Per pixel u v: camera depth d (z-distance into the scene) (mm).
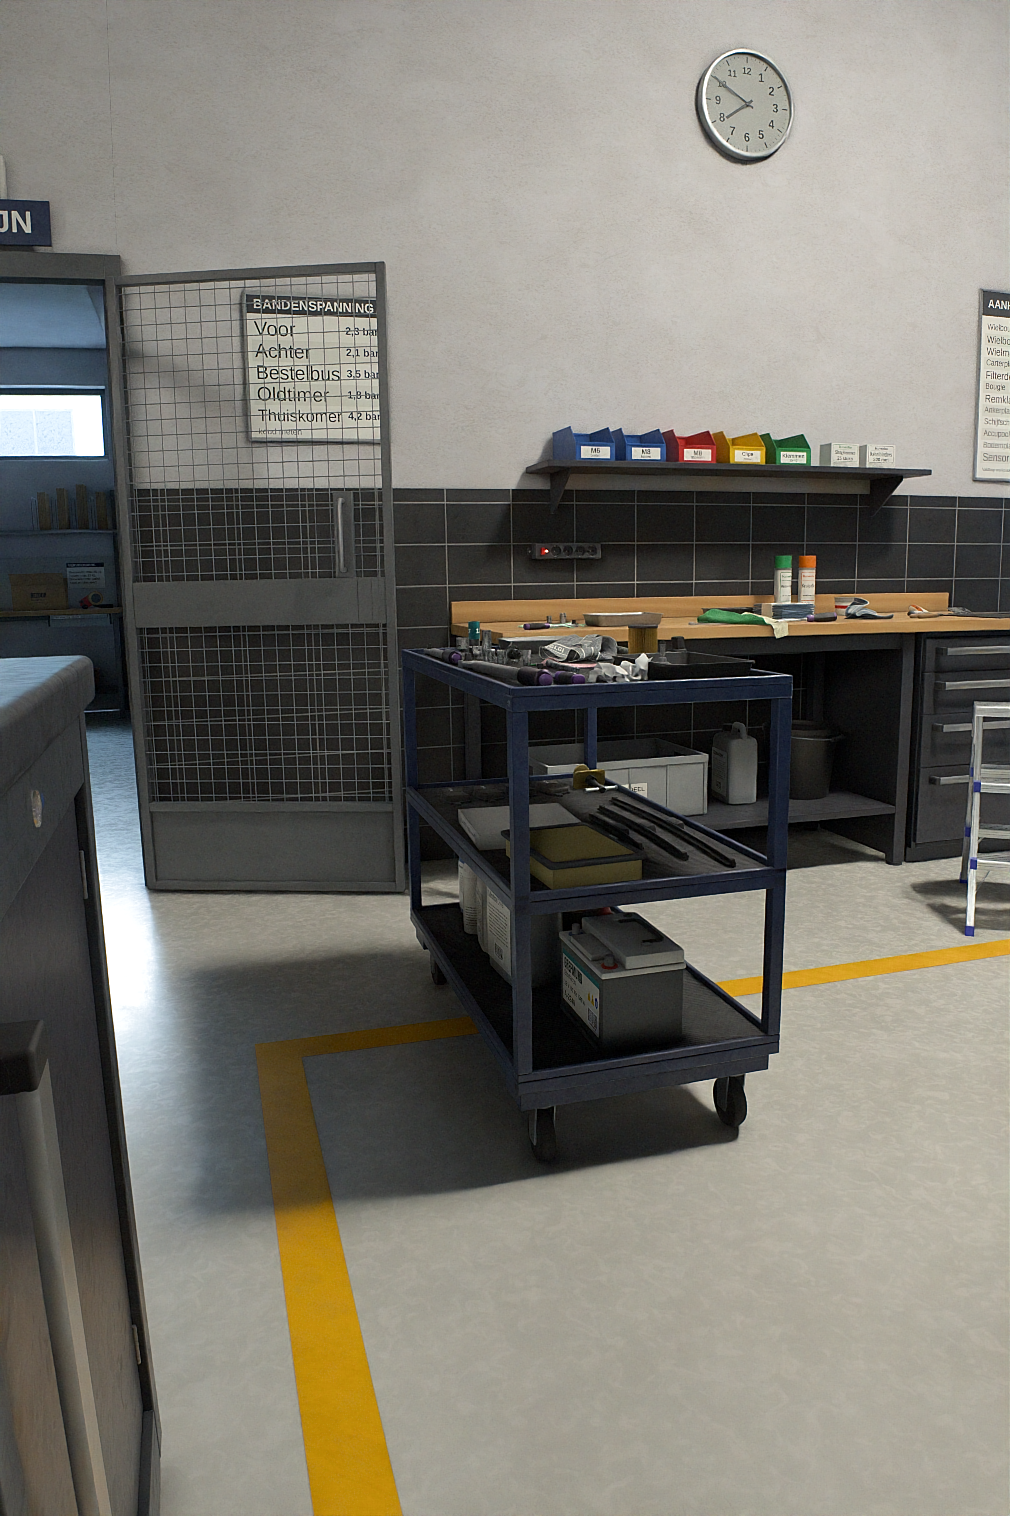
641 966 1893
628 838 2102
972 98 4094
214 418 3501
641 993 1904
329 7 3375
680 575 4069
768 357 4030
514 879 1741
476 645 2475
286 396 3542
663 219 3821
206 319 3440
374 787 3866
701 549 4076
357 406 3278
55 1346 544
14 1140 640
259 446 3316
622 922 2064
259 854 3563
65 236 3275
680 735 4184
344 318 3551
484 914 2407
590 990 1943
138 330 3387
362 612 3377
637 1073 1870
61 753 893
